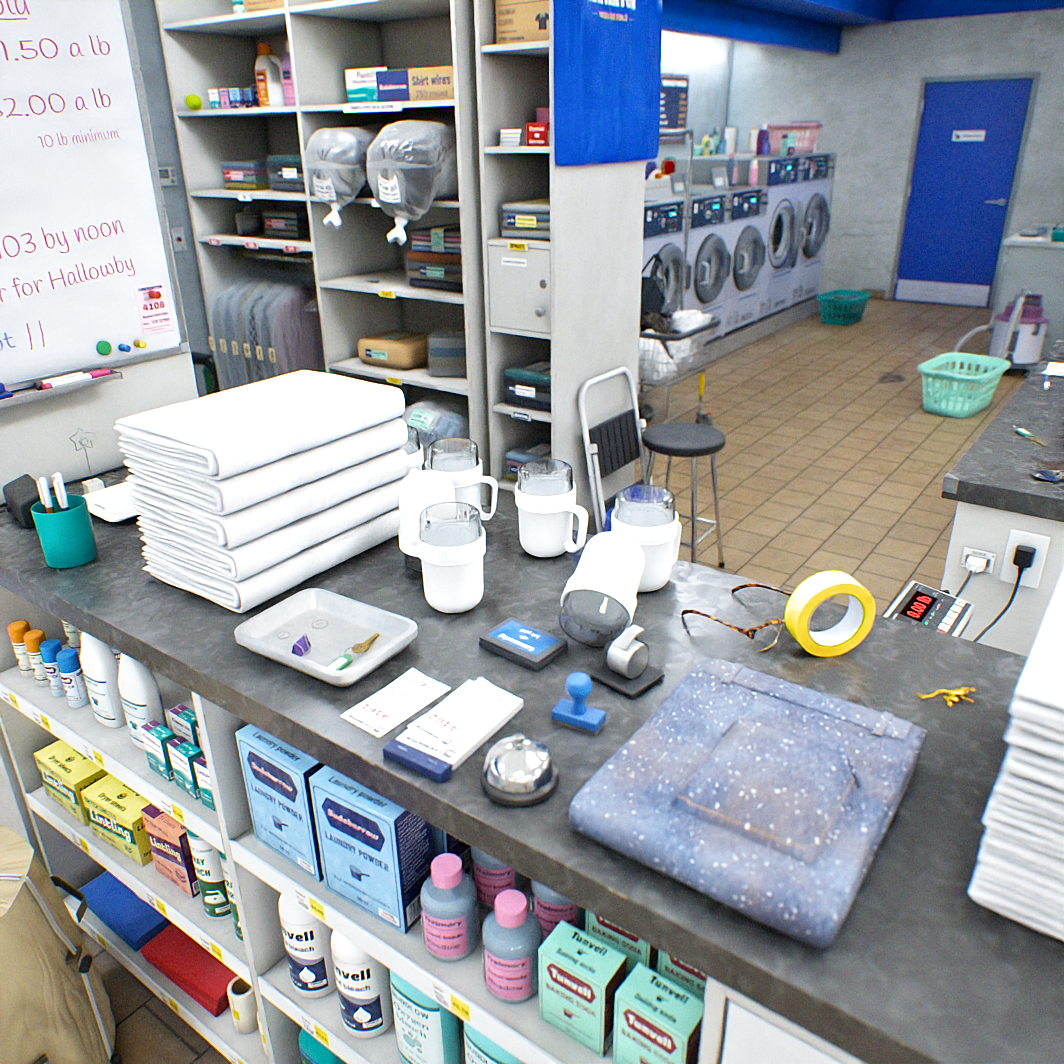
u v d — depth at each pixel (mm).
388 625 1249
